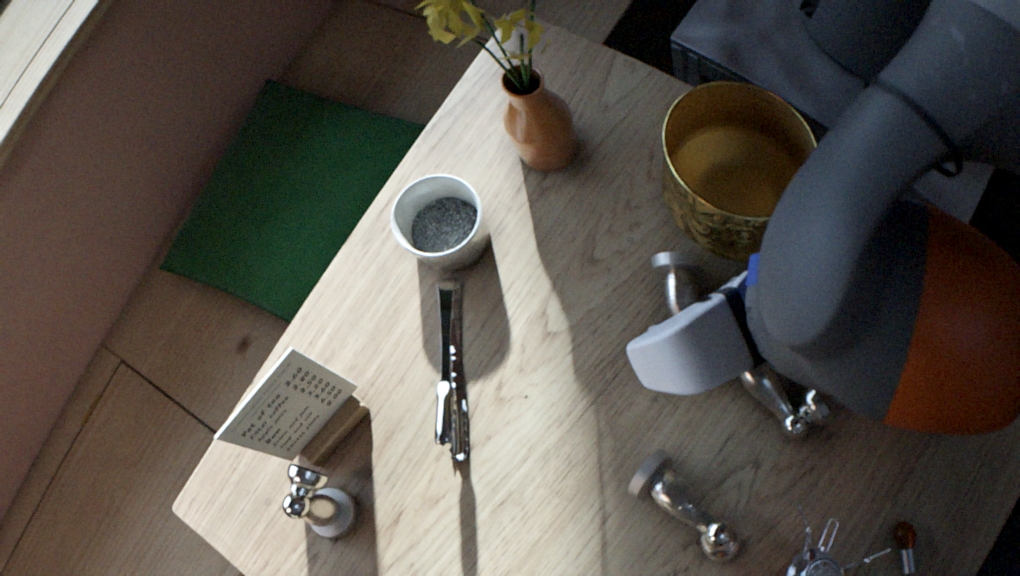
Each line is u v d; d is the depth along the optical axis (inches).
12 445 52.14
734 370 18.77
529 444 27.63
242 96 44.97
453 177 26.54
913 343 10.96
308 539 31.85
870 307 11.17
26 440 52.84
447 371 27.39
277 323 45.48
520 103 23.05
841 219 10.84
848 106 24.32
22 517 55.05
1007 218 35.33
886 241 10.61
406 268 29.84
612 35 35.45
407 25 41.15
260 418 27.13
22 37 33.96
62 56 32.68
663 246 24.93
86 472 52.21
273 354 32.66
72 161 40.05
